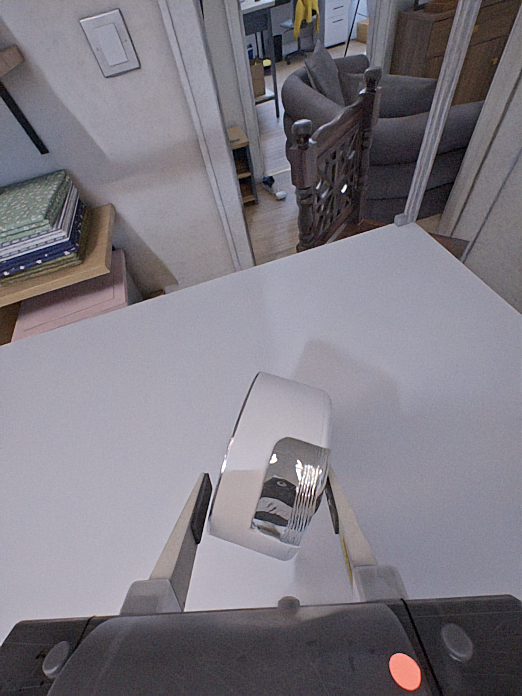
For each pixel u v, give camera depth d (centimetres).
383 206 133.9
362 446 36.1
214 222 96.0
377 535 30.7
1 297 64.2
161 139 74.9
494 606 7.0
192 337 51.6
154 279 106.9
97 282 84.0
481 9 174.0
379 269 53.5
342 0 452.8
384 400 39.0
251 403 14.3
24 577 34.1
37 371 53.3
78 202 74.7
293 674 5.0
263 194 244.7
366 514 32.0
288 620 6.1
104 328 57.0
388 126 111.2
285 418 14.0
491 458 33.0
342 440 37.0
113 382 48.8
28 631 7.8
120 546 34.3
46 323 77.5
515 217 100.8
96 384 49.2
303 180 79.6
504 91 94.8
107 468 40.2
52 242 60.8
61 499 38.8
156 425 42.7
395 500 32.2
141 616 7.2
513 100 89.8
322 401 15.4
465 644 6.3
